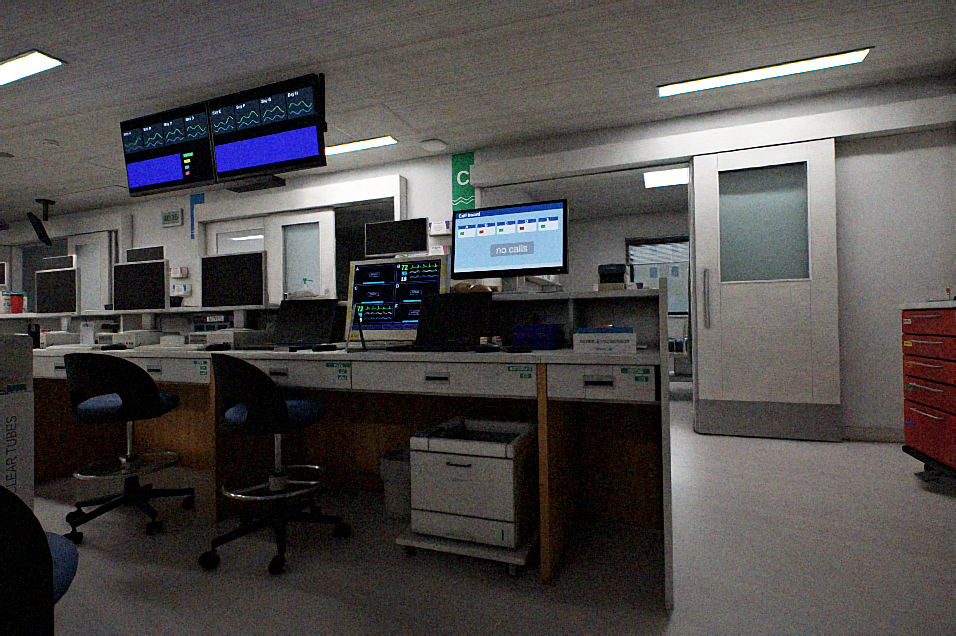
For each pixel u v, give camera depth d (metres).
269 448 2.523
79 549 1.983
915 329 2.639
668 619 1.453
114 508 2.429
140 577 1.751
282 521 1.933
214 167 3.410
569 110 3.801
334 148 4.488
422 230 3.095
